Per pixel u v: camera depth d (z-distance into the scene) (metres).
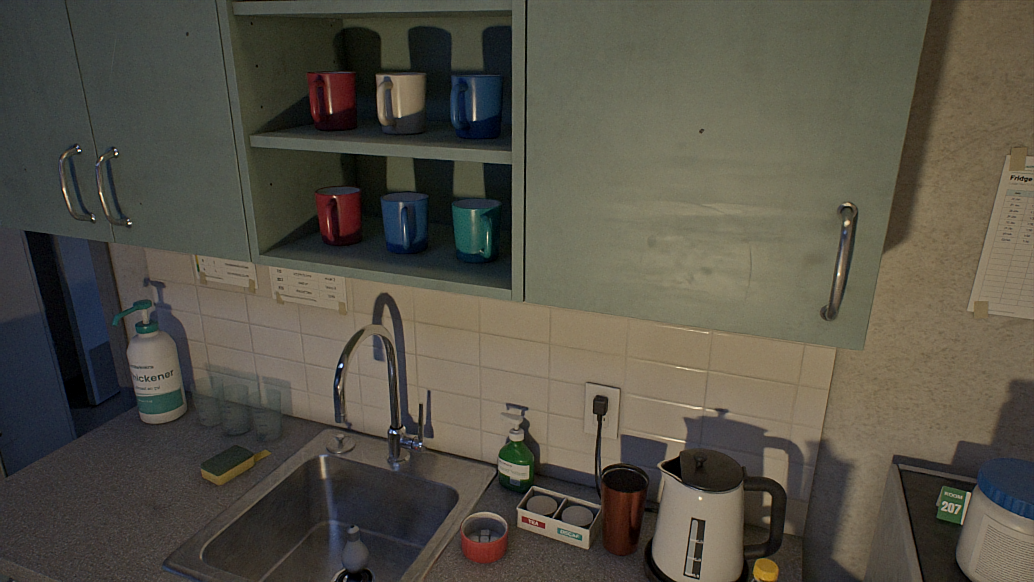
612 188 0.900
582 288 0.963
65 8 1.157
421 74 1.093
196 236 1.212
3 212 1.395
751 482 1.139
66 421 3.042
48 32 1.189
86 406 3.590
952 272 1.079
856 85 0.759
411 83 1.083
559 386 1.406
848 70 0.757
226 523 1.347
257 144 1.112
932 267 1.087
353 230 1.219
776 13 0.765
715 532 1.118
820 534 1.305
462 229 1.106
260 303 1.649
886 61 0.741
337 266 1.115
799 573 1.223
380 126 1.219
